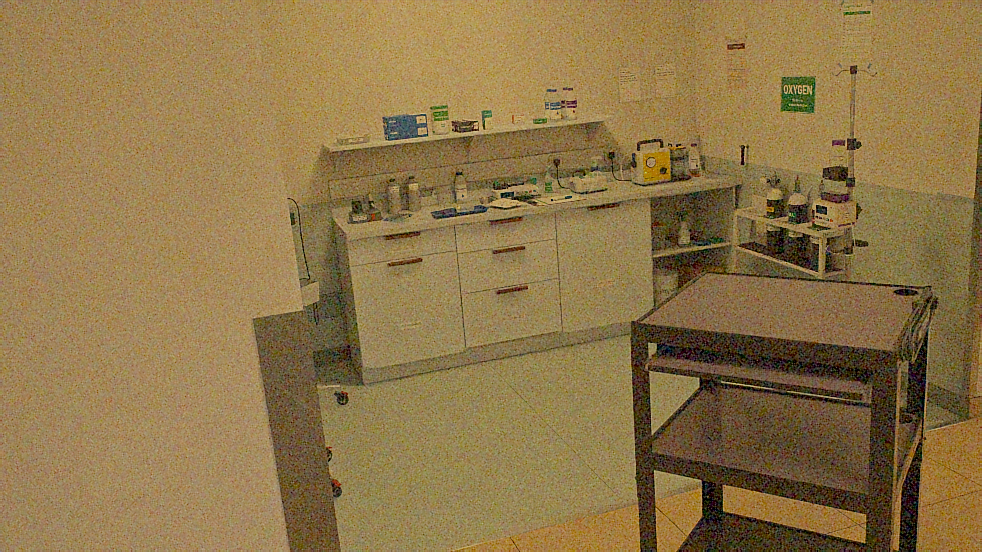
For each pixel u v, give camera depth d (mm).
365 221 4935
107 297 683
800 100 4705
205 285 704
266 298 721
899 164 4101
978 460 3583
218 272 705
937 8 3751
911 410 2552
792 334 2177
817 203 3935
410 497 3671
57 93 639
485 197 5254
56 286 669
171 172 676
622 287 5297
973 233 3754
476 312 5037
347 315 5219
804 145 4740
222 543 758
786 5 4699
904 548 2684
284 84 4899
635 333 2353
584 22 5360
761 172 5154
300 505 771
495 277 5024
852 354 2048
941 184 3881
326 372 5219
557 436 4121
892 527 2130
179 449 728
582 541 3245
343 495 3735
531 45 5290
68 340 681
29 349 674
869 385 2047
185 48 659
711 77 5502
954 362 3971
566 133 5491
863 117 4279
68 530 715
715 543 2822
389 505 3620
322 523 781
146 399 710
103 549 727
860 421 2528
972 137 3683
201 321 709
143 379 706
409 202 5147
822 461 2320
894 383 2009
